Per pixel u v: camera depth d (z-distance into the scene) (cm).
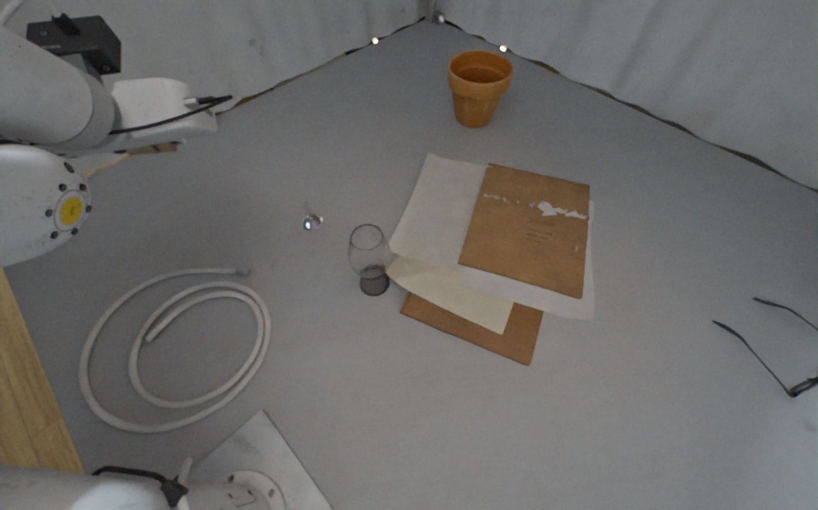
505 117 88.7
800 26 63.7
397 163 79.2
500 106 91.3
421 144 82.8
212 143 82.7
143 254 65.3
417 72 100.1
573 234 67.0
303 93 94.1
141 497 21.9
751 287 62.0
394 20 111.1
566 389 52.3
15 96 24.4
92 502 20.0
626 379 53.1
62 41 34.4
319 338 56.5
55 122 28.3
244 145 82.3
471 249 64.8
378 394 51.8
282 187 74.9
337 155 80.6
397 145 82.6
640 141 83.8
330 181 75.9
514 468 46.7
